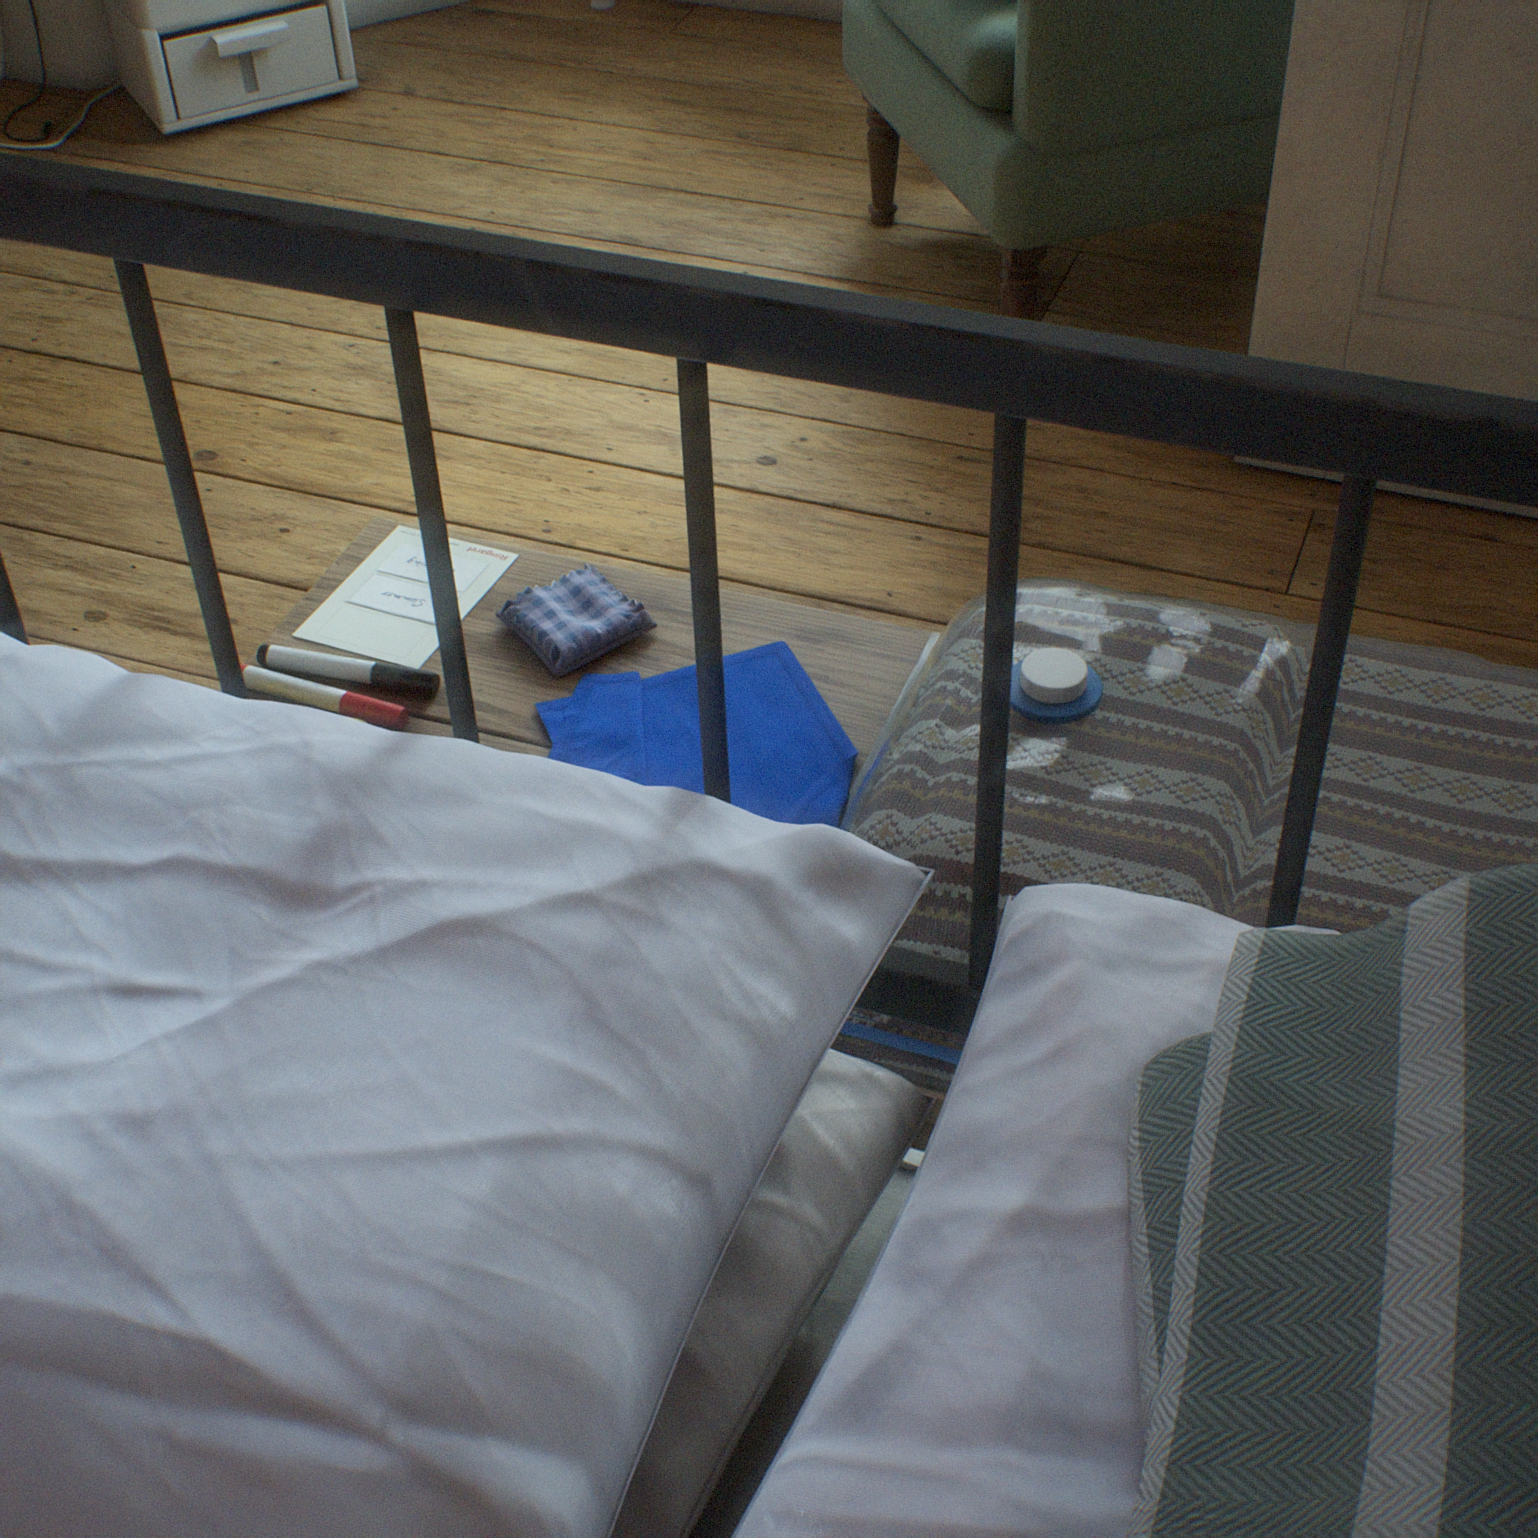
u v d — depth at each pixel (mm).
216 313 2858
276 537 2468
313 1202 735
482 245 839
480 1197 741
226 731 949
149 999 827
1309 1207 640
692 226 3005
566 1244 736
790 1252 900
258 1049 791
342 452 2598
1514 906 683
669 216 3029
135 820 900
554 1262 730
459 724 1014
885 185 2950
